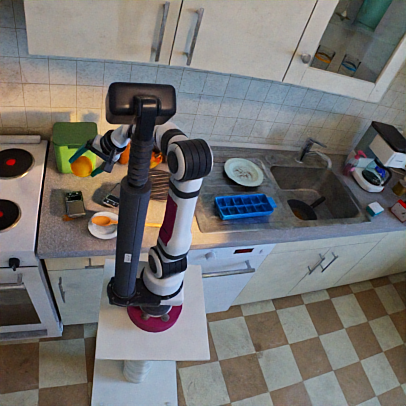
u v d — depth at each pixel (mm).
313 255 1621
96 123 1345
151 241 1117
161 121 477
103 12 730
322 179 1815
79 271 1172
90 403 1427
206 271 1410
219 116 1497
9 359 1448
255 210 1335
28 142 1271
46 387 1416
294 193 1803
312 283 1963
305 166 1712
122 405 1451
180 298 820
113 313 921
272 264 1564
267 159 1643
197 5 779
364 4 1013
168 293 799
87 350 1603
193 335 942
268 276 1669
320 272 1850
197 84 1333
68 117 1281
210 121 1507
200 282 1079
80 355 1574
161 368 1636
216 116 1493
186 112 1431
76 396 1429
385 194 1766
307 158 1775
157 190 1295
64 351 1562
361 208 1593
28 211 1052
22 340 1531
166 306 873
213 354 1781
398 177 1965
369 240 1694
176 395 1556
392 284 2541
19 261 970
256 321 2001
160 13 771
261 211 1369
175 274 762
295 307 2148
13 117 1199
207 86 1353
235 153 1613
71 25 731
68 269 1147
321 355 1937
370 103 1669
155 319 900
